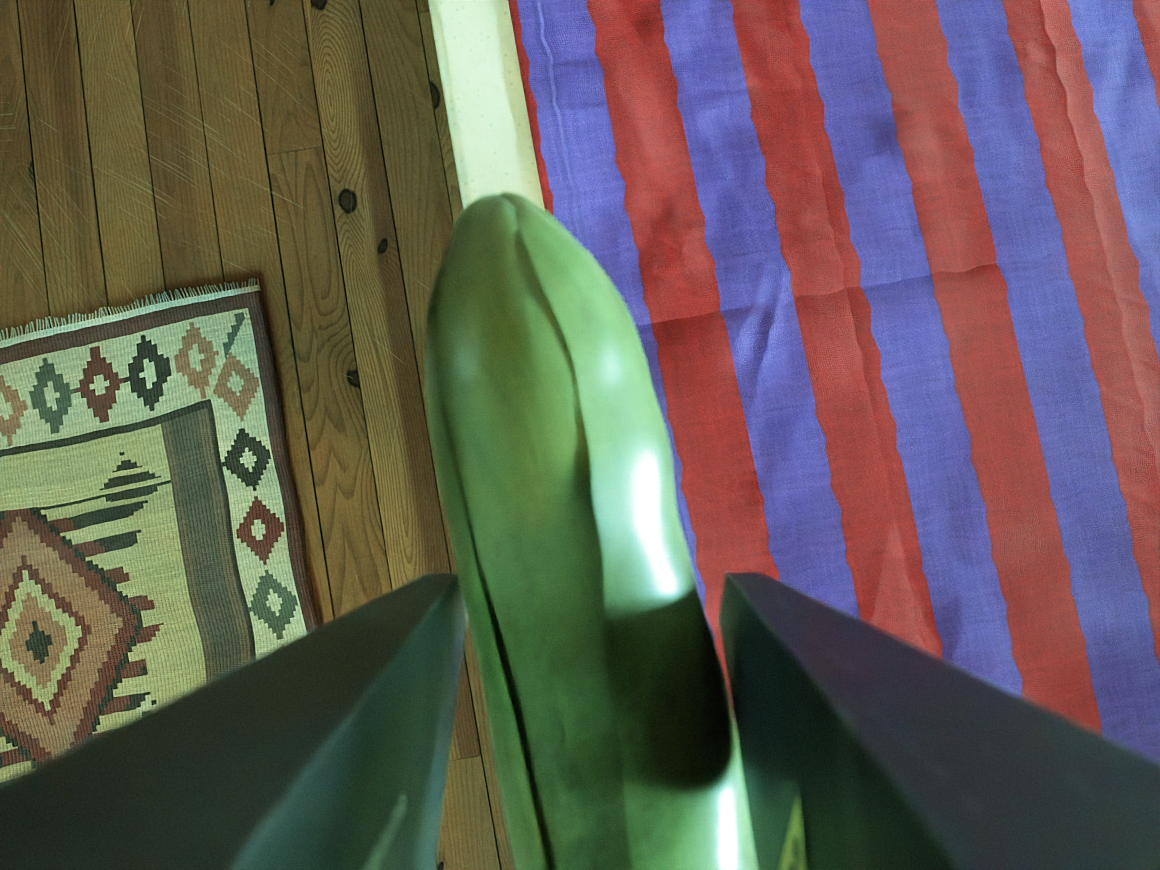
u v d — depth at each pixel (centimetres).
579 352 10.7
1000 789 5.2
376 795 7.4
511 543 10.6
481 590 10.9
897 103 28.4
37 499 113.6
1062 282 27.9
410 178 120.3
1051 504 27.2
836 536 26.9
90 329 116.1
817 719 7.2
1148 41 29.0
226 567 113.6
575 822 10.4
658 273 27.5
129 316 116.5
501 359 10.6
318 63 121.5
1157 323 27.9
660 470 11.2
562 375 10.6
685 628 11.0
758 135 28.1
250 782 5.5
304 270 118.5
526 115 28.0
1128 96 28.7
